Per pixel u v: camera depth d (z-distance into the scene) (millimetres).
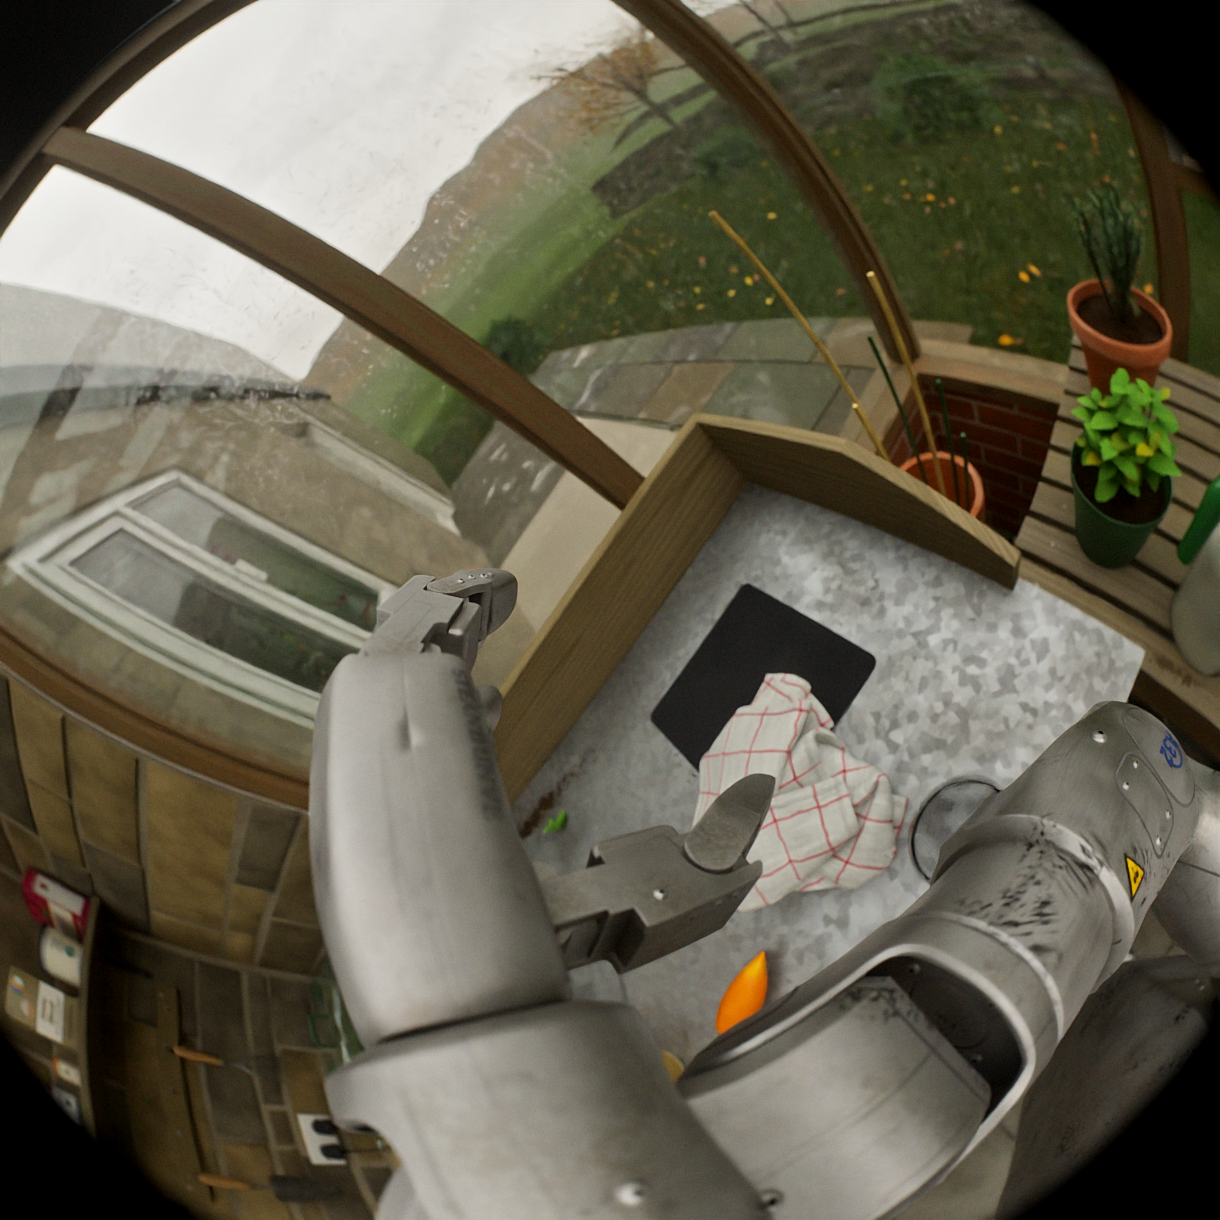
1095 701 212
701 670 554
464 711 81
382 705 74
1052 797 58
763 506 595
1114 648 209
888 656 391
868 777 321
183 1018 358
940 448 938
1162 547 209
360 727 68
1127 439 171
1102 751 60
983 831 70
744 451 534
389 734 69
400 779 62
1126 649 198
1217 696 115
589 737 649
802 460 442
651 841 94
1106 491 216
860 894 306
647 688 611
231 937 581
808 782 365
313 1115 359
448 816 61
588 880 80
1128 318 174
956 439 857
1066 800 55
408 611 117
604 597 607
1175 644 288
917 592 390
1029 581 350
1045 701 252
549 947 54
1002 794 77
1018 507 840
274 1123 273
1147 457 156
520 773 681
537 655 598
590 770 618
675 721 548
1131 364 186
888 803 301
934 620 366
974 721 300
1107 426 185
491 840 62
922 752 327
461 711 81
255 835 528
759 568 558
